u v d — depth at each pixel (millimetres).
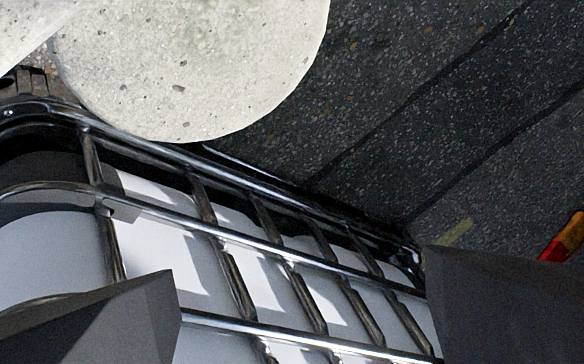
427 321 1351
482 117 1562
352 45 1258
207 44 639
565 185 1926
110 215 861
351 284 1243
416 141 1524
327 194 1523
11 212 807
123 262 781
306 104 1312
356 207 1599
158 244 904
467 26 1346
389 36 1281
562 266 66
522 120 1633
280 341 869
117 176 980
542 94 1595
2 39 265
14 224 812
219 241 996
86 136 977
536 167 1800
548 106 1637
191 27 620
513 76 1508
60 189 814
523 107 1599
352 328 1094
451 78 1430
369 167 1519
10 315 70
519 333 62
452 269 80
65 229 811
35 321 64
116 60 612
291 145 1372
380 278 1272
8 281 743
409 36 1301
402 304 1274
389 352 1035
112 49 603
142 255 857
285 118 1315
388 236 1539
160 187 1061
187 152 1152
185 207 1048
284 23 658
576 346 51
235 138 1297
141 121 668
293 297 1043
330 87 1308
